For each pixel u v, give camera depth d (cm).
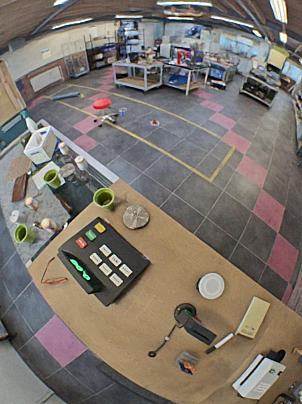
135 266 53.1
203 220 167.8
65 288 51.8
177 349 40.8
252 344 37.8
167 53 313.4
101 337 42.9
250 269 138.4
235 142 236.7
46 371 72.2
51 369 75.8
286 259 139.1
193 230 162.1
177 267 57.4
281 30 114.3
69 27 276.9
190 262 58.3
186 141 231.4
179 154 216.5
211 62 358.6
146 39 561.3
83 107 299.9
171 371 35.4
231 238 156.7
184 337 43.4
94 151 221.0
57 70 395.9
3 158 92.1
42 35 233.2
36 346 88.9
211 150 223.1
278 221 164.7
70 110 298.1
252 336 39.1
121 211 69.1
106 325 45.6
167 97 314.4
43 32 223.2
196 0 121.5
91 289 38.8
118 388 74.7
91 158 85.5
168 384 31.6
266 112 323.8
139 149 221.1
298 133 253.3
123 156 214.2
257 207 175.2
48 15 113.0
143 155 214.9
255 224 163.8
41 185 76.2
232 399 21.2
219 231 161.0
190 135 239.6
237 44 421.0
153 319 47.5
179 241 62.6
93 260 50.8
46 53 313.1
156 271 56.7
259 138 250.2
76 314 46.8
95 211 69.1
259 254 145.7
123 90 340.6
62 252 43.9
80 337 41.9
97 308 48.9
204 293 44.3
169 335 43.6
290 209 173.1
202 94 335.7
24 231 59.2
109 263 52.0
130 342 42.5
